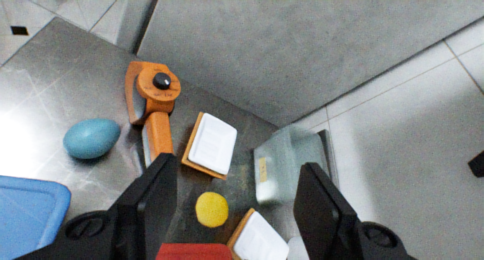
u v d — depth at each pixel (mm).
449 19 467
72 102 354
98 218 60
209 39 548
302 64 599
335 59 577
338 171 618
